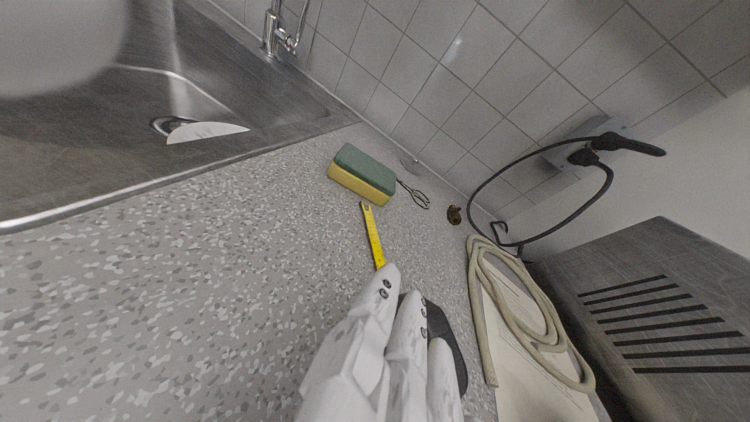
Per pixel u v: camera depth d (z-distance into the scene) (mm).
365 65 415
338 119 372
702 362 206
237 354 87
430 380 58
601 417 198
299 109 408
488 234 403
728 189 346
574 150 346
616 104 326
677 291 247
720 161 330
